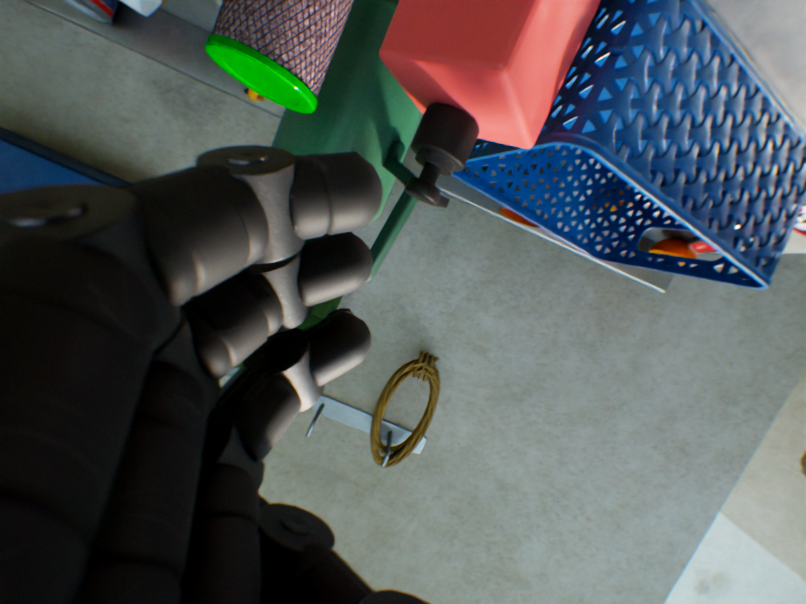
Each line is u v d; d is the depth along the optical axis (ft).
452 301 2.351
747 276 1.125
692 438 2.485
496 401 2.443
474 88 0.591
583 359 2.407
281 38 0.655
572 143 0.728
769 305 2.366
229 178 0.171
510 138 0.718
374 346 2.388
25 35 2.130
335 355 0.289
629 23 0.724
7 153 1.786
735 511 7.307
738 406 2.456
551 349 2.397
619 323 2.376
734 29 0.767
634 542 2.587
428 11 0.598
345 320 0.301
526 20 0.523
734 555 12.686
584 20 0.680
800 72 0.797
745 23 0.746
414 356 2.398
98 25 2.071
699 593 12.878
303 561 0.224
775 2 0.685
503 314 2.364
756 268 0.995
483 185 1.372
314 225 0.208
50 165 1.794
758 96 0.855
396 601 0.209
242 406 0.243
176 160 2.227
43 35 2.130
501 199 1.404
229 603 0.167
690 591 12.866
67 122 2.194
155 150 2.218
